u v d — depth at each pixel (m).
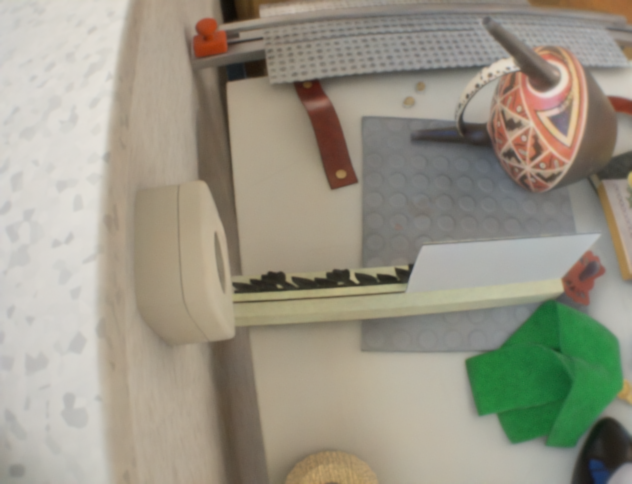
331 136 0.535
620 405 0.419
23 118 0.172
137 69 0.338
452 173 0.529
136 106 0.329
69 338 0.134
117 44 0.186
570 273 0.465
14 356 0.132
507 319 0.460
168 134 0.429
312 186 0.531
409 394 0.438
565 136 0.404
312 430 0.427
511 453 0.409
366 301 0.447
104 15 0.196
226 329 0.322
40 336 0.135
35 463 0.118
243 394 0.658
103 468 0.119
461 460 0.410
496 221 0.504
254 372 0.451
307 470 0.352
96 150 0.163
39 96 0.176
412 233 0.501
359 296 0.449
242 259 0.498
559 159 0.416
